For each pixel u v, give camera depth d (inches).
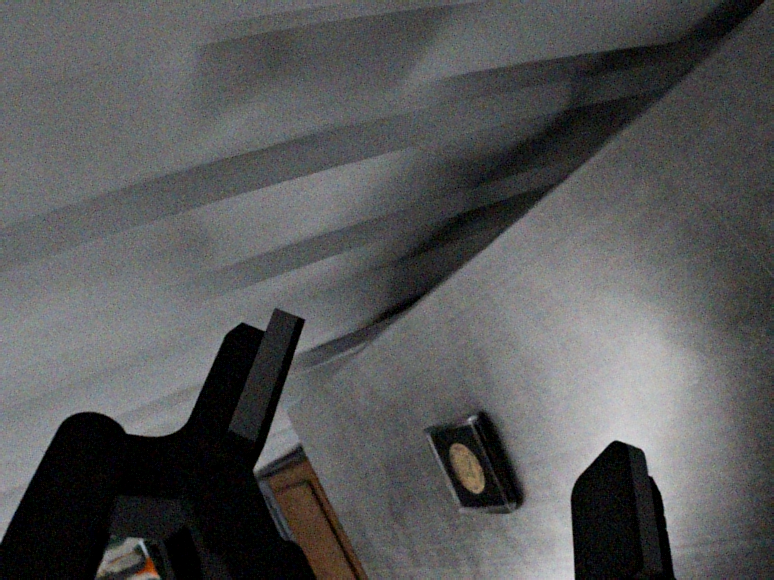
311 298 14.56
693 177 7.52
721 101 6.85
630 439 9.78
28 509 3.57
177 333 12.74
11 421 11.67
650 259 8.48
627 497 5.73
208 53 4.01
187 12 3.76
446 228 13.55
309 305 14.57
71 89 3.64
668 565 5.48
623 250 8.82
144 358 12.90
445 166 10.91
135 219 7.04
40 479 3.75
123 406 12.82
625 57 9.68
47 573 3.35
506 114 9.30
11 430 11.69
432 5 4.66
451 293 12.44
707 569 9.09
